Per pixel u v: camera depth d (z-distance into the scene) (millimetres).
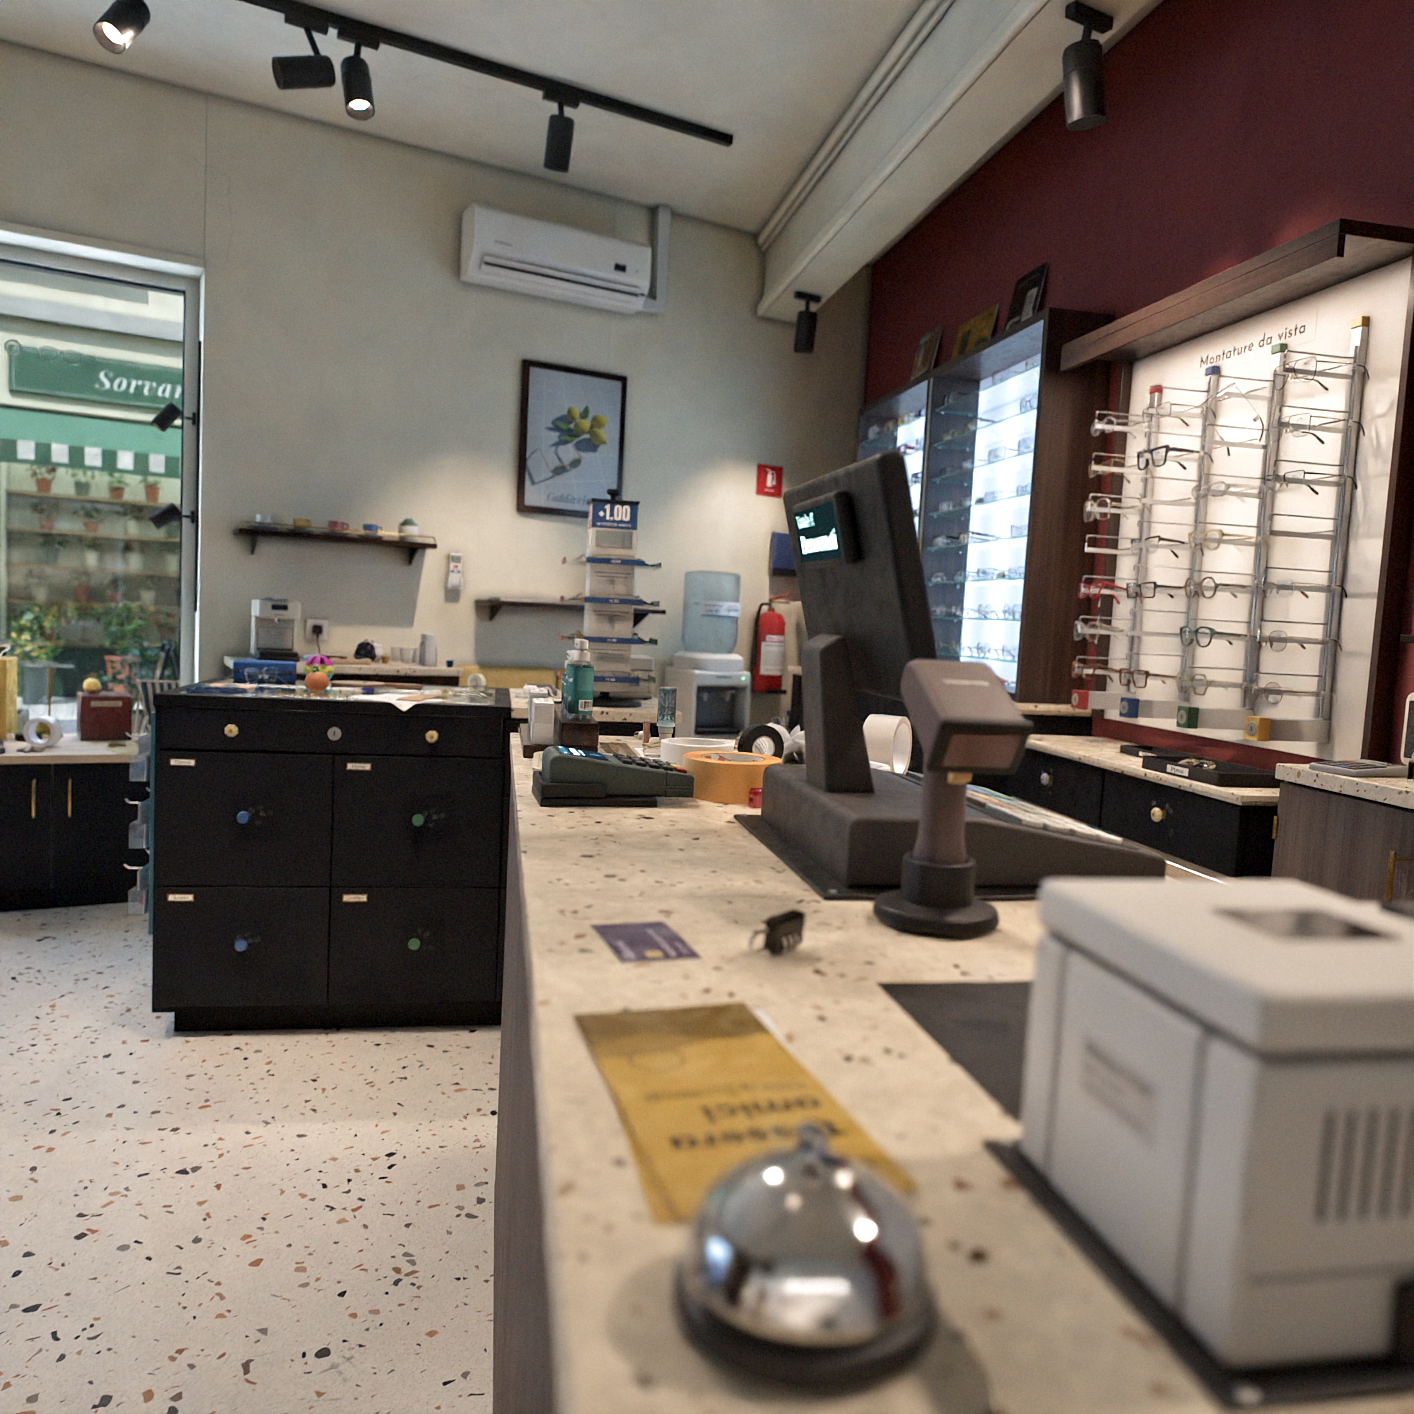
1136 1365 339
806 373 5545
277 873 2777
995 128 3234
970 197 4492
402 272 4536
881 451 5112
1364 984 336
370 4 3450
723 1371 326
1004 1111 512
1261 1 2770
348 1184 2141
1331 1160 332
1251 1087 328
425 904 2857
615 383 5021
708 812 1251
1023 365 3898
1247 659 2668
